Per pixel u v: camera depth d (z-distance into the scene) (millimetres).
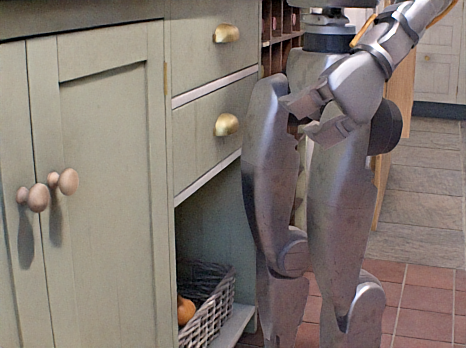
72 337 773
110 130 833
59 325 742
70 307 763
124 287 914
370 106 812
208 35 1120
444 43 4080
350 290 1026
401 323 1684
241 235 1566
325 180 961
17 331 670
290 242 1235
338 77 788
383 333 1639
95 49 762
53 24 670
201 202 1575
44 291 706
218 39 1152
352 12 1864
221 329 1495
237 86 1306
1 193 623
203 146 1153
